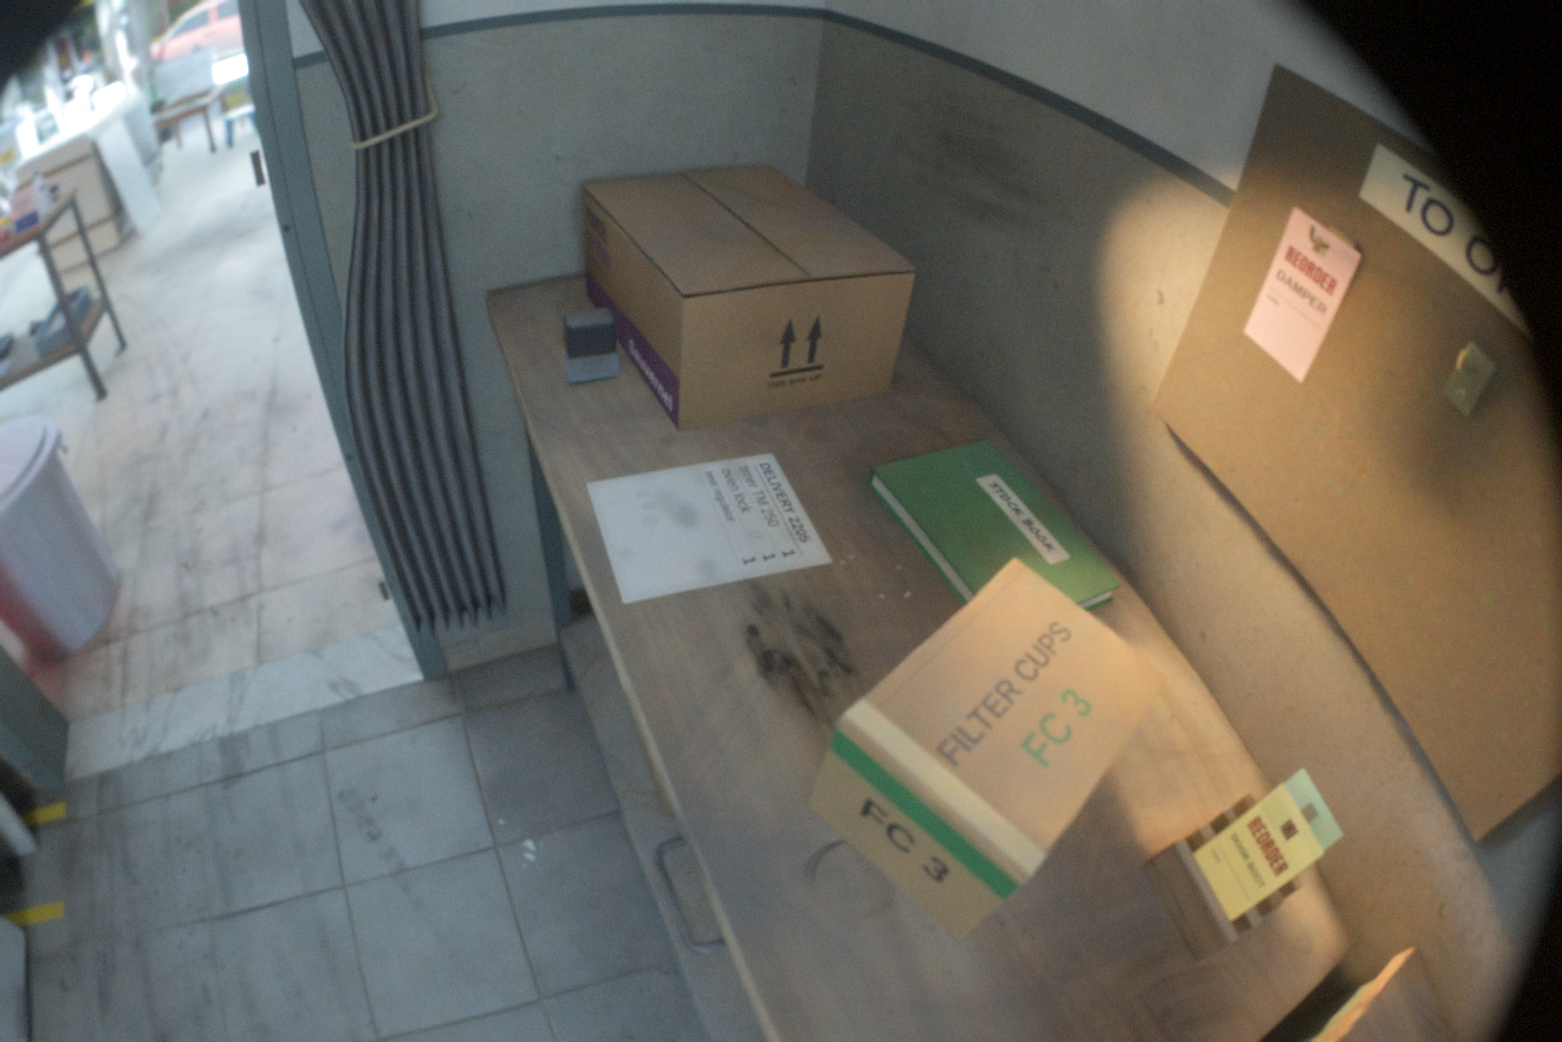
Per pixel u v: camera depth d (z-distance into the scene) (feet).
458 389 3.368
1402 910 1.358
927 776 1.393
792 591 2.128
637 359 2.690
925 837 1.443
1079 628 1.621
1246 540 1.760
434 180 2.763
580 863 4.552
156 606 5.579
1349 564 1.396
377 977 4.031
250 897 4.232
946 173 2.423
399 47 2.069
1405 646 1.270
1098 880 1.640
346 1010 3.888
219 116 17.604
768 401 2.557
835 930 1.576
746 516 2.289
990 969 1.520
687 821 1.720
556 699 5.232
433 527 3.995
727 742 1.843
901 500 2.265
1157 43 1.342
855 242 2.397
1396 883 1.382
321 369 3.234
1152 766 1.827
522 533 4.589
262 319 8.414
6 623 4.751
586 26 2.421
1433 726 1.212
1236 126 1.268
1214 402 1.680
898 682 1.517
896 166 2.676
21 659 5.172
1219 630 1.938
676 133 2.965
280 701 5.107
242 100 14.977
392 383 3.262
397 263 2.887
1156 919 1.574
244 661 5.295
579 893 4.438
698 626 2.044
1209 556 1.911
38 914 3.896
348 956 4.088
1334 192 1.070
